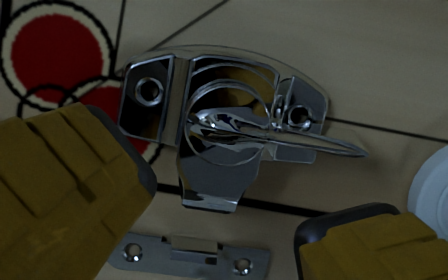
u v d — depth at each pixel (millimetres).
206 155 124
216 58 123
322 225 88
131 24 130
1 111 135
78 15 129
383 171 146
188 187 131
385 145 144
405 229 81
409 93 140
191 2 129
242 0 130
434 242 76
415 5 133
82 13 129
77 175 66
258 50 134
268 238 150
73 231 58
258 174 144
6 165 55
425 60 137
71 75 133
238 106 121
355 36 134
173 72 129
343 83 138
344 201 148
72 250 57
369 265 75
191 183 131
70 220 59
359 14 132
